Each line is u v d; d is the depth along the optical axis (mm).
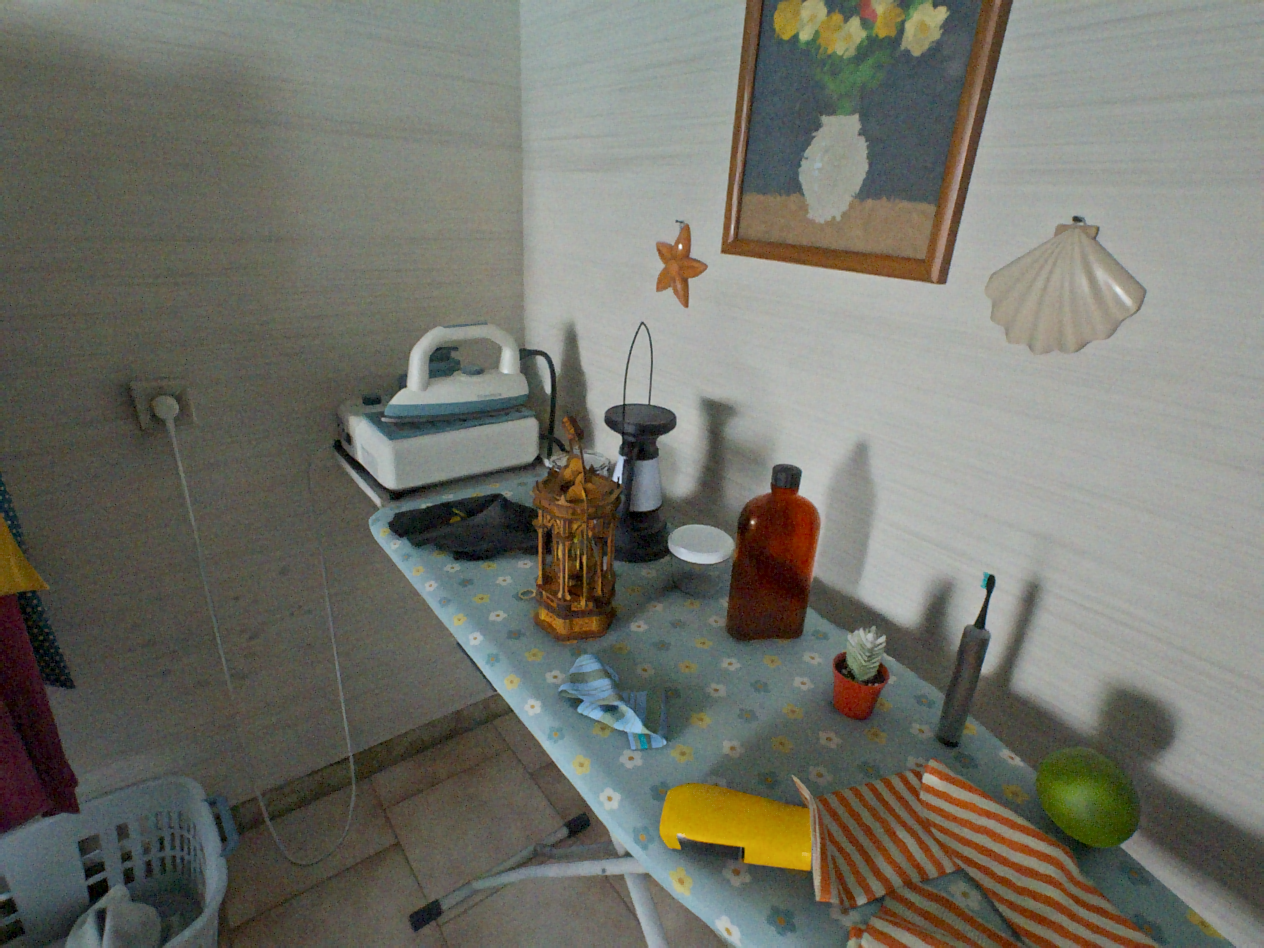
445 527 1007
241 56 1072
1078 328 636
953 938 464
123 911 1155
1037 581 726
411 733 1699
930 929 480
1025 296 660
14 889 1220
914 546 836
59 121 974
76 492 1126
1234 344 564
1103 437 651
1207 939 490
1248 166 539
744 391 1017
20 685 1013
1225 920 651
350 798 1603
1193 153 563
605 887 1426
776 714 676
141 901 1352
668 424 891
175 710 1339
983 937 478
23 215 983
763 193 908
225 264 1147
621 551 943
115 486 1156
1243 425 569
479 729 1823
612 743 630
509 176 1394
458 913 1363
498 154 1365
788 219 884
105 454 1133
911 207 750
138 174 1043
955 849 539
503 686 708
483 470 1208
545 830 1545
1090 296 620
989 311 712
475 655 759
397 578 1541
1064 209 642
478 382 1186
